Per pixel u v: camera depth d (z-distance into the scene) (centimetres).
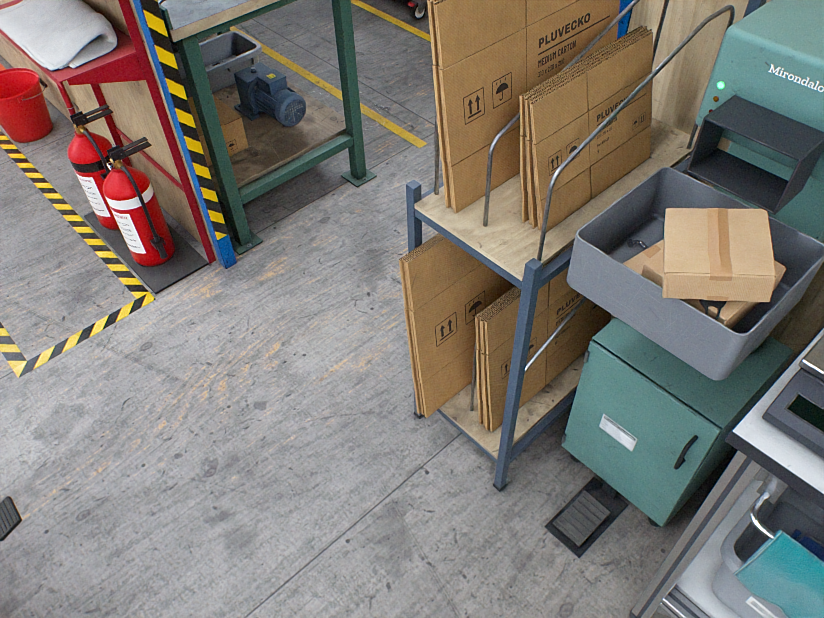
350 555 183.5
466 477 197.8
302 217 276.3
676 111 167.5
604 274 115.1
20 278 257.5
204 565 182.8
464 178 141.1
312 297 246.8
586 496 188.8
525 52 136.3
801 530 159.7
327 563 182.3
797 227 130.1
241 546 186.0
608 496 192.0
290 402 216.8
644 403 155.9
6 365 230.0
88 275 257.6
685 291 102.6
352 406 215.2
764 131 102.9
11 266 262.0
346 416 212.8
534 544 184.1
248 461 203.3
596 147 140.2
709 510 122.8
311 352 230.0
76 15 198.8
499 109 138.7
